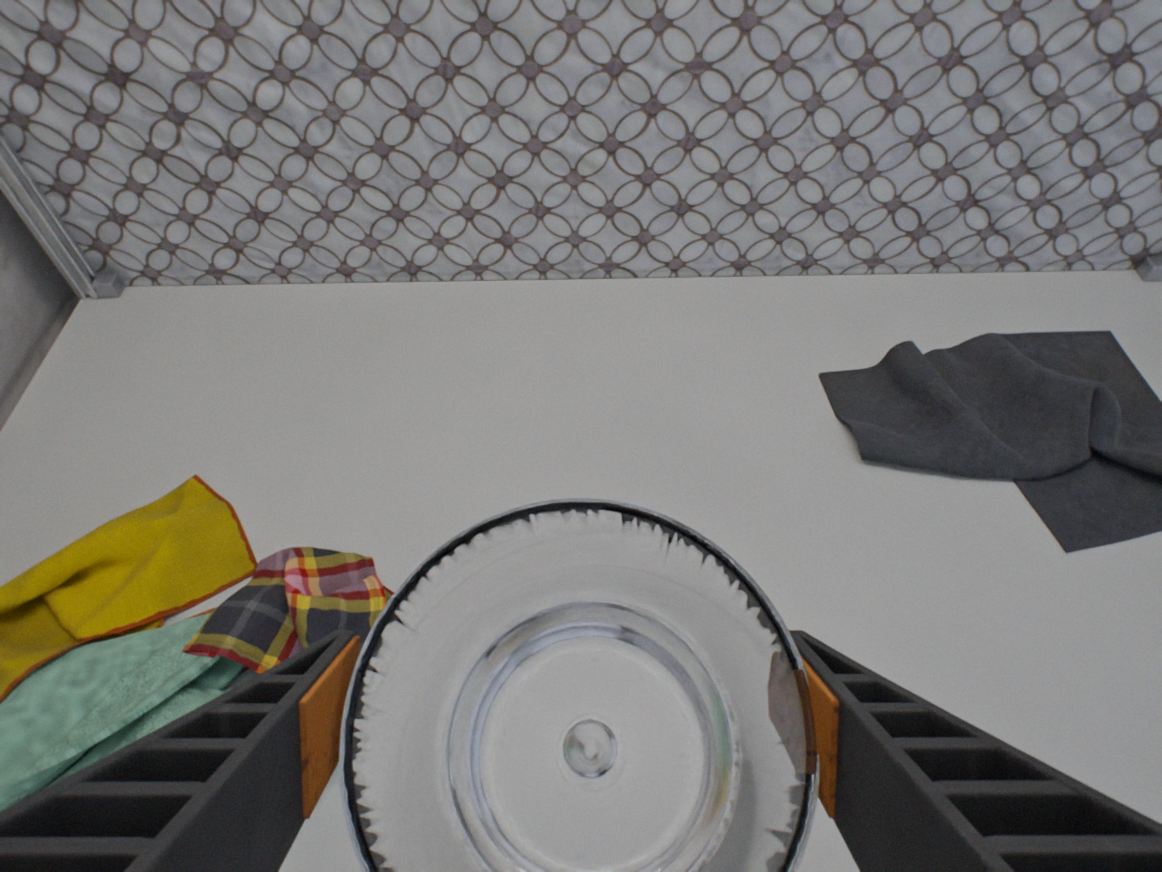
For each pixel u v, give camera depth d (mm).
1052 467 565
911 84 579
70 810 88
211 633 472
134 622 503
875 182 648
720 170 638
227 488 583
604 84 578
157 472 593
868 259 715
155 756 98
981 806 88
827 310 697
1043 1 531
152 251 704
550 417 622
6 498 580
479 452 600
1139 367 645
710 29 546
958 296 706
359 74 571
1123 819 83
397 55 560
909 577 525
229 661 482
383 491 578
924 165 635
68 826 88
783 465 587
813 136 613
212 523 554
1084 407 558
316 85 577
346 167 634
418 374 655
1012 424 590
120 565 534
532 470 588
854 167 636
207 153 623
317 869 419
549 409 627
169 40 550
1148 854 77
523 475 585
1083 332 670
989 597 514
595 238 694
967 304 699
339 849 425
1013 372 604
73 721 438
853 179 645
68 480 590
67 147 618
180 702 444
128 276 727
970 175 643
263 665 474
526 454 598
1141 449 577
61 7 532
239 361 669
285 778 109
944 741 100
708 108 594
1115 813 84
